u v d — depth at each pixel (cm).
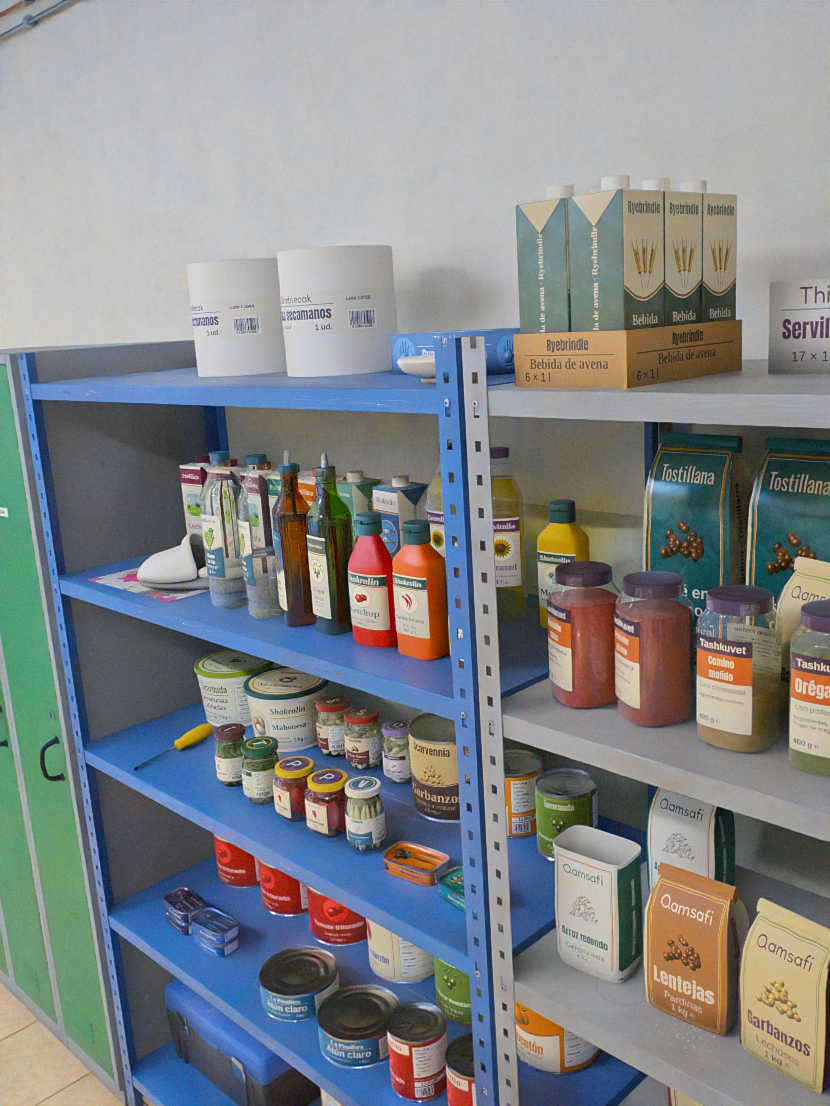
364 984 190.5
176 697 243.4
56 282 278.9
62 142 261.4
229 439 235.6
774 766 108.4
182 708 239.8
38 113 267.0
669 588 116.8
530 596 177.1
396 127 179.3
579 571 124.8
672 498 136.4
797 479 124.2
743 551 135.0
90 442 220.1
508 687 135.6
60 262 275.1
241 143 210.5
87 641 225.3
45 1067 262.9
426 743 176.5
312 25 188.9
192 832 251.4
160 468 232.8
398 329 189.2
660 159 145.0
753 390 97.1
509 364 142.8
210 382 167.2
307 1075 179.9
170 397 166.2
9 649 237.5
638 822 172.7
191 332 237.6
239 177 213.3
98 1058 251.2
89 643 225.7
